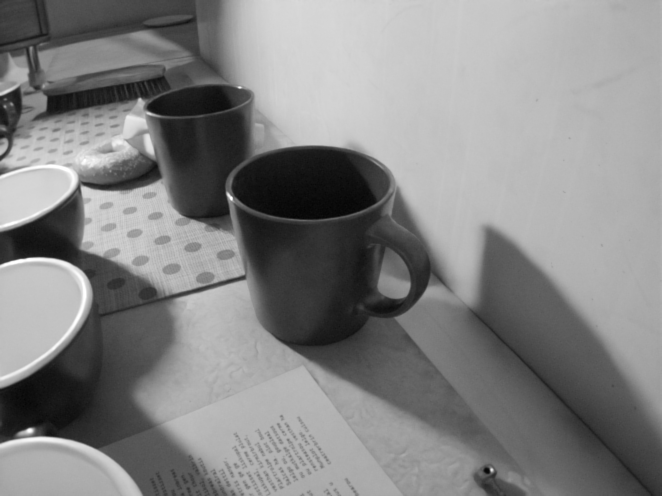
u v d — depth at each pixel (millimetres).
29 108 669
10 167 474
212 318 285
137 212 386
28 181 320
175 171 349
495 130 235
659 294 167
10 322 233
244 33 585
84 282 213
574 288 211
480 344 269
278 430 220
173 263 327
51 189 327
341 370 253
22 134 562
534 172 218
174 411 228
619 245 181
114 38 1171
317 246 217
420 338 274
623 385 192
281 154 276
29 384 168
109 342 266
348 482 197
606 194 182
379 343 269
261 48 538
